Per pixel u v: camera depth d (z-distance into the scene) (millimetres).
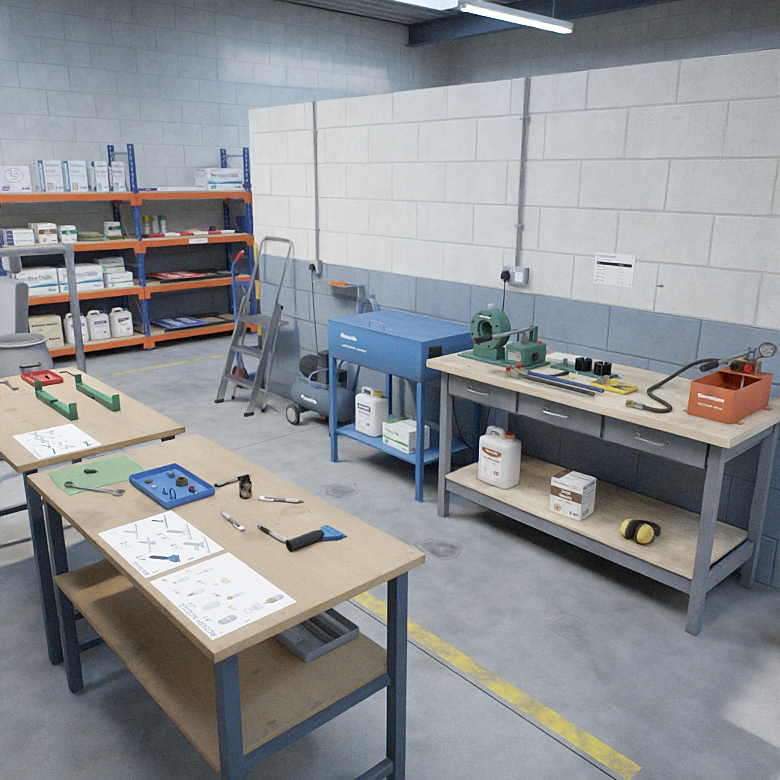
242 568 1770
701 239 3126
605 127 3362
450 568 3314
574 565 3346
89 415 2887
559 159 3574
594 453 3734
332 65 8777
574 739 2311
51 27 6664
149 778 2153
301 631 2084
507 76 9398
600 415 2967
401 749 1999
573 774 2176
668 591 3140
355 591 1697
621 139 3314
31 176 6815
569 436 3832
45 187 6426
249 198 7755
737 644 2787
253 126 5480
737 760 2232
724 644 2786
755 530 3086
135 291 7130
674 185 3171
